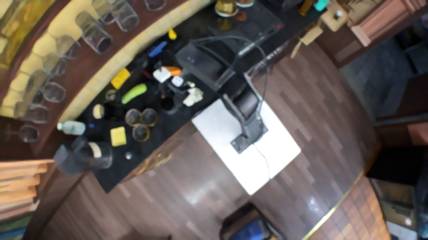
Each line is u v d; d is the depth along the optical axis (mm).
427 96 862
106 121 861
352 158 1722
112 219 1648
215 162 1726
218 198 1689
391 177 1221
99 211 1655
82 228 1618
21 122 442
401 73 1866
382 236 1565
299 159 1727
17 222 769
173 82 586
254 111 488
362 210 1643
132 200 1679
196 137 1751
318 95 1798
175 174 1713
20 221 825
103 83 851
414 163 968
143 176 1708
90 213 1648
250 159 803
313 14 938
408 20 558
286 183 1702
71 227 1611
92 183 1691
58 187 1283
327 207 1664
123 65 872
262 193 1693
